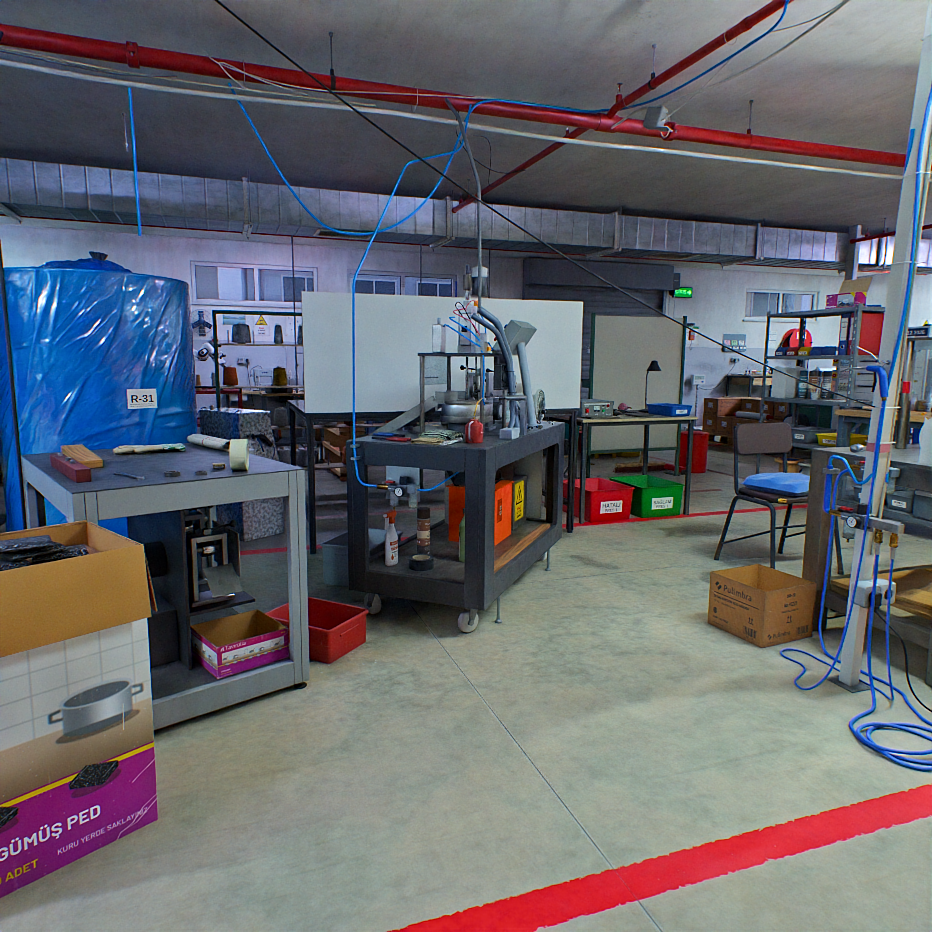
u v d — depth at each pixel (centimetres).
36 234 814.0
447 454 281.5
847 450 290.7
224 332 896.9
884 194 629.9
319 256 923.5
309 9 301.2
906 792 189.9
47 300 332.9
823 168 418.7
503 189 610.3
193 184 548.6
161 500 205.5
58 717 156.1
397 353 410.5
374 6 298.0
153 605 171.0
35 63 361.8
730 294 1154.2
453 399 329.8
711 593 305.8
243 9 302.2
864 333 523.3
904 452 285.4
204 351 735.2
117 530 357.1
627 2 293.9
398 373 412.4
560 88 384.9
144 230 825.1
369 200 595.7
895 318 227.3
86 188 524.7
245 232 597.0
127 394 350.5
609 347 659.2
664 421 506.4
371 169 549.5
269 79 313.8
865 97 399.9
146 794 173.2
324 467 585.9
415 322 411.4
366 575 304.6
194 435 296.3
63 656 155.4
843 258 779.0
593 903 149.9
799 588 287.6
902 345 229.2
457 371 424.1
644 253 718.6
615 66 356.5
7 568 162.9
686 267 1113.5
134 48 291.6
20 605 146.7
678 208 684.3
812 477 296.9
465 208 625.1
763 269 1137.4
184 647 236.4
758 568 318.2
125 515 199.6
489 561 286.6
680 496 520.3
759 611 282.5
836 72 365.3
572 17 306.4
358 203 592.8
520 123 441.2
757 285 1169.9
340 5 297.5
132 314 349.3
